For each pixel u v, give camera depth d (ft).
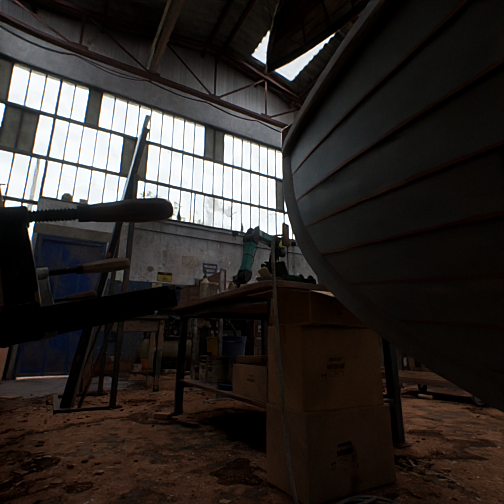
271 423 4.300
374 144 2.091
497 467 4.952
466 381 2.001
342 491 3.804
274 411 4.281
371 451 4.137
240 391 5.724
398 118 1.900
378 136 2.052
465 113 1.590
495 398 1.896
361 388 4.265
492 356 1.877
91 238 18.731
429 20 1.623
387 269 2.262
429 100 1.713
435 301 2.044
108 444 5.723
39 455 5.185
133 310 1.359
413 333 2.228
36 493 4.035
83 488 4.045
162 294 1.423
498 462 5.147
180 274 20.736
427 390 12.549
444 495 3.949
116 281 18.864
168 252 20.682
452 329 2.020
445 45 1.592
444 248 1.890
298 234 3.106
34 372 16.212
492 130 1.507
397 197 2.052
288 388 4.123
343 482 3.837
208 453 5.296
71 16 21.720
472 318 1.888
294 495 3.052
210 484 4.125
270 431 4.295
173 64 24.808
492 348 1.865
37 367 16.313
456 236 1.816
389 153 2.022
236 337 10.631
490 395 1.912
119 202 1.421
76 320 1.265
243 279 6.866
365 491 3.954
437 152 1.753
